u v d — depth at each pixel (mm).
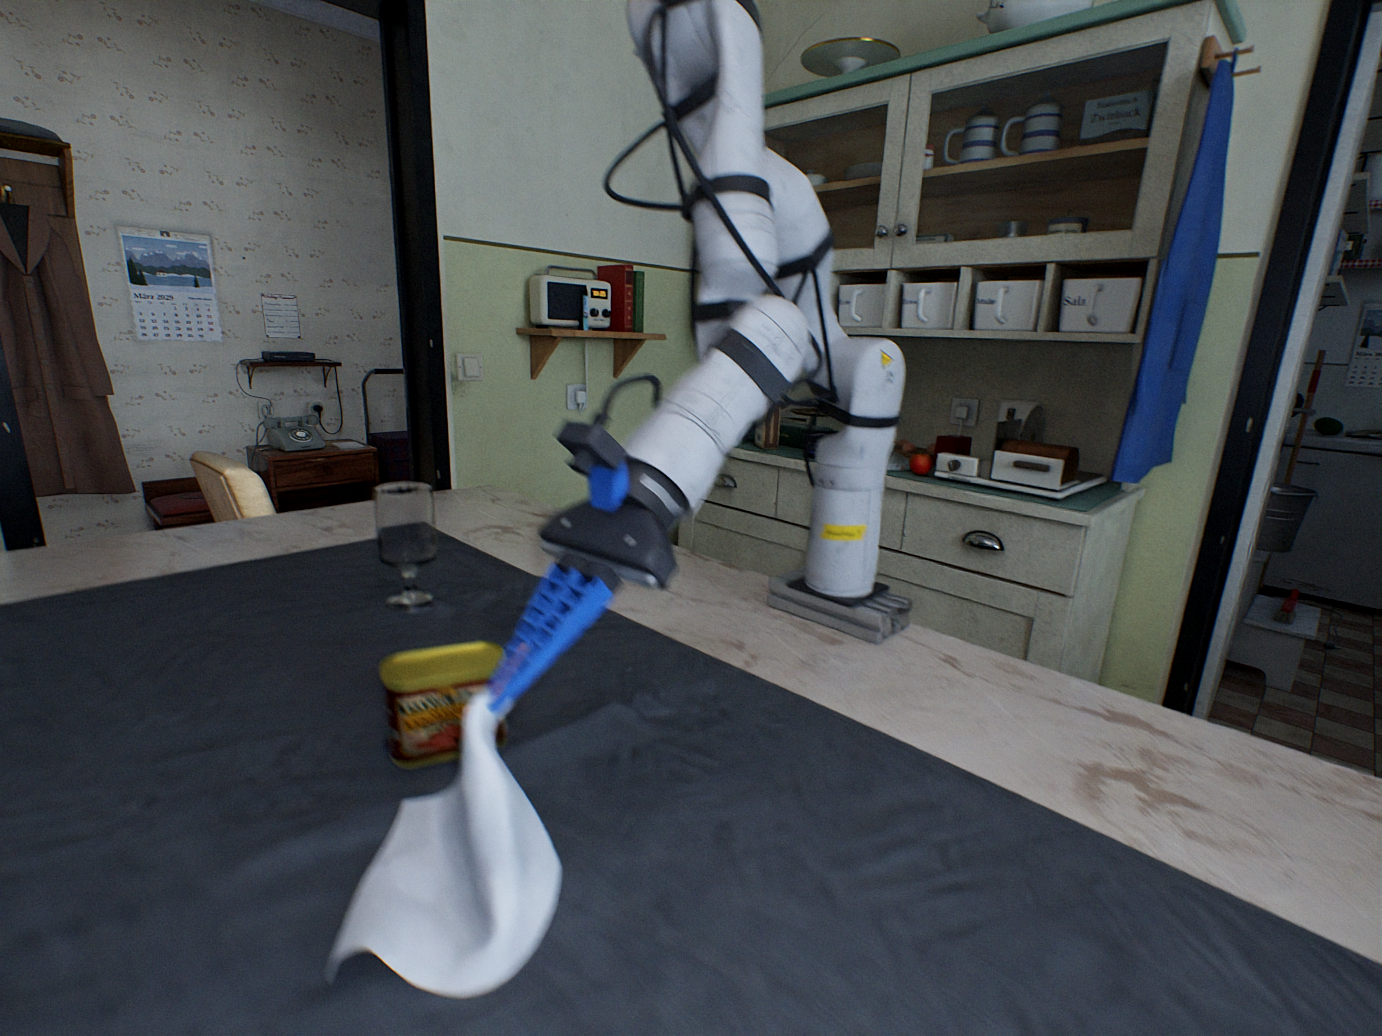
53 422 2528
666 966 410
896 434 2301
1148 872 500
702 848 505
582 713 664
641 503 483
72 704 658
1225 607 1925
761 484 2155
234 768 574
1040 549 1594
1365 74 1580
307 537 1197
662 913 447
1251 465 1759
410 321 1962
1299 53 1506
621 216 2306
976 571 1731
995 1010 391
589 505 509
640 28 606
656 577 456
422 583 1002
